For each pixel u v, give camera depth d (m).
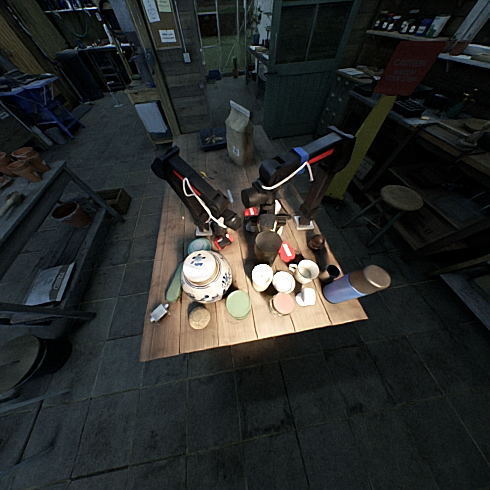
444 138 1.109
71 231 1.580
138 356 1.197
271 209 0.502
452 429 0.932
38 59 3.634
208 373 1.124
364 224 1.776
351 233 1.718
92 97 4.733
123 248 1.746
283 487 0.849
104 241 1.812
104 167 2.673
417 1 1.519
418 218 1.471
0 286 1.564
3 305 0.850
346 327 1.239
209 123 2.603
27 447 0.969
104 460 0.927
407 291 1.365
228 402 1.038
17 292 1.521
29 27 3.548
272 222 0.458
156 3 1.610
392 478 0.848
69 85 4.345
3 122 2.501
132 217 2.000
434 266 1.476
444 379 1.051
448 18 1.301
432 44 0.941
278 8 1.727
